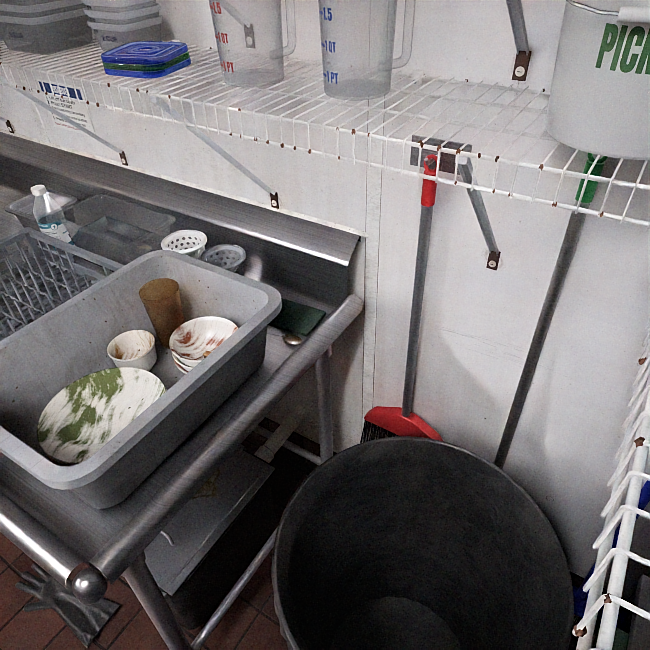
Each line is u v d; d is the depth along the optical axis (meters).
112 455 0.762
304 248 1.244
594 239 0.922
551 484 1.330
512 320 1.112
